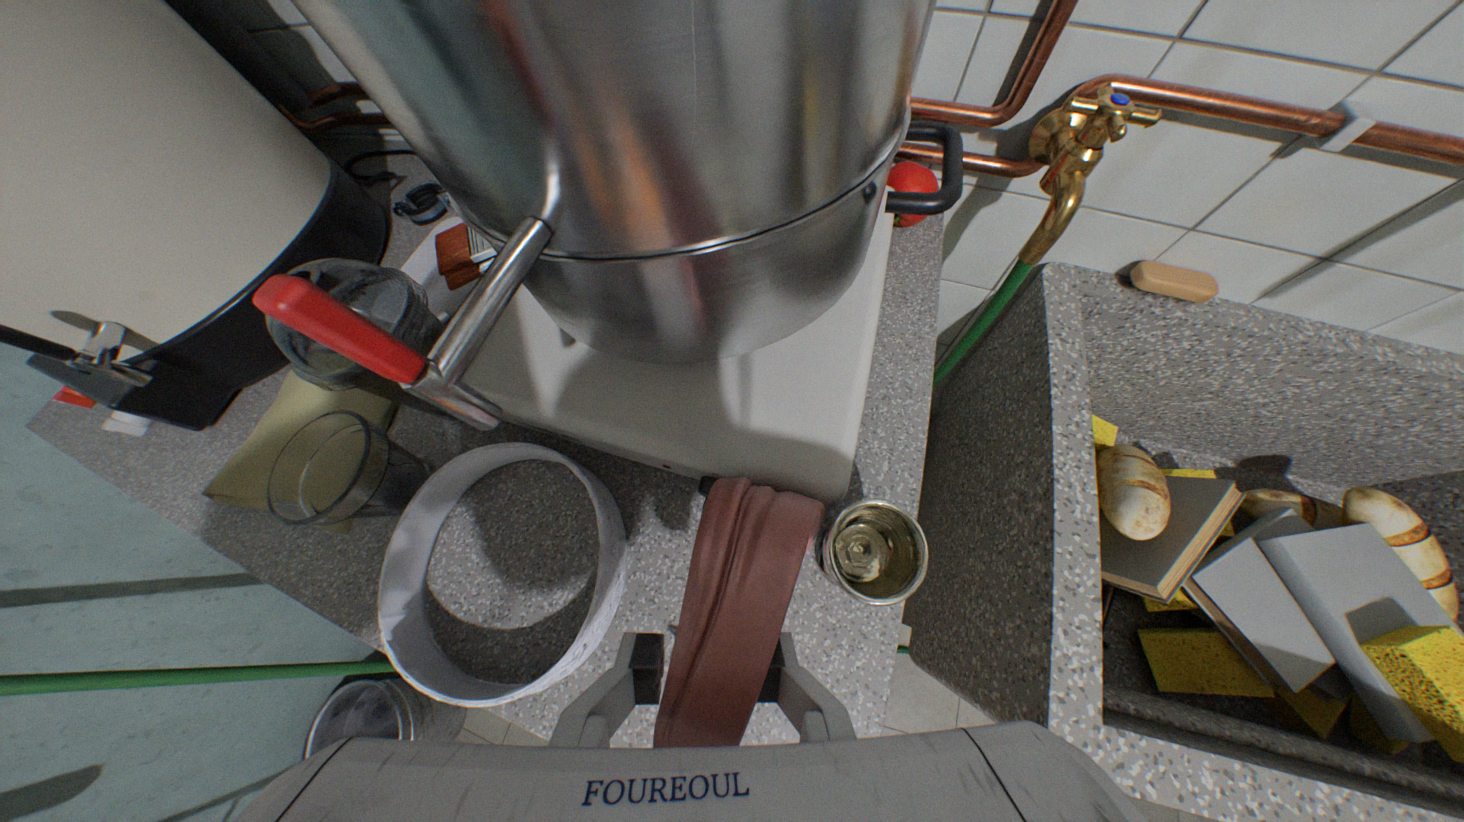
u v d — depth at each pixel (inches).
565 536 11.20
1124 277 17.03
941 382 30.57
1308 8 8.17
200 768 23.94
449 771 2.90
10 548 15.38
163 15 9.83
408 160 21.03
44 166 7.94
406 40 3.19
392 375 3.68
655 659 4.67
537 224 5.12
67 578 17.26
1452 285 12.08
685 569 10.61
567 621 10.21
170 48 9.75
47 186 8.10
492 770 2.95
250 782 27.17
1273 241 13.31
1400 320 13.90
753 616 4.71
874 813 2.82
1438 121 8.85
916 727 35.79
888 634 9.56
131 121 8.99
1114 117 9.29
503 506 11.70
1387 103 8.99
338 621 10.49
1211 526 17.96
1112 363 20.22
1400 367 14.21
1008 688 12.74
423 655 9.32
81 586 17.77
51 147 7.92
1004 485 16.99
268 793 2.56
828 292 8.35
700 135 4.13
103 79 8.39
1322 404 17.46
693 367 10.02
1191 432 23.09
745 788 2.99
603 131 3.91
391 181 20.23
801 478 8.67
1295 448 21.02
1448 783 10.41
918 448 11.55
